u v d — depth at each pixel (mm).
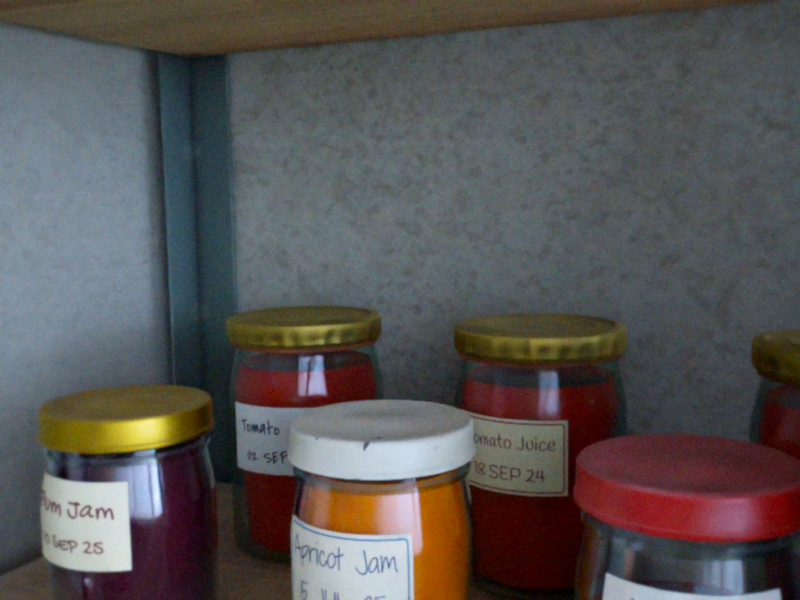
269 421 496
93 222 581
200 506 410
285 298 628
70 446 383
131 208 612
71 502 387
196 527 408
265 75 616
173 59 618
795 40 481
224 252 637
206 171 636
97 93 581
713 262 510
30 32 533
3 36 517
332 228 607
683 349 521
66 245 562
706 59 500
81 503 385
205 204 640
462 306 575
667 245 519
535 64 540
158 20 495
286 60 608
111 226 596
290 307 566
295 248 621
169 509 395
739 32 492
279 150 618
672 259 519
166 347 647
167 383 650
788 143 488
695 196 510
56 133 552
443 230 575
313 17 493
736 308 507
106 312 594
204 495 414
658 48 510
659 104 513
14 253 527
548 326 479
